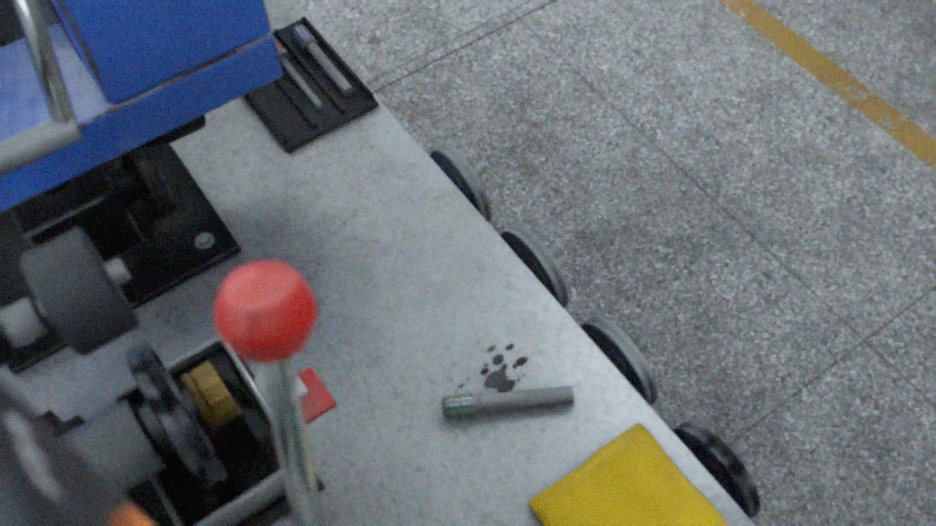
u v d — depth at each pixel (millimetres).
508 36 1893
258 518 460
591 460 578
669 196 1656
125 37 519
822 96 1787
